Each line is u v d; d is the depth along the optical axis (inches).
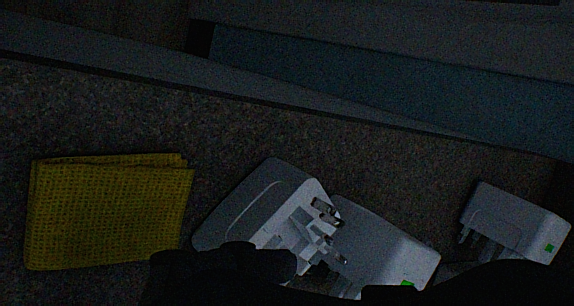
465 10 26.60
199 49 47.73
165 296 5.48
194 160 11.41
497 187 19.52
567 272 21.13
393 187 15.83
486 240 20.25
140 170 10.20
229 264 7.87
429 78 27.91
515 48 23.68
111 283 11.12
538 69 22.74
